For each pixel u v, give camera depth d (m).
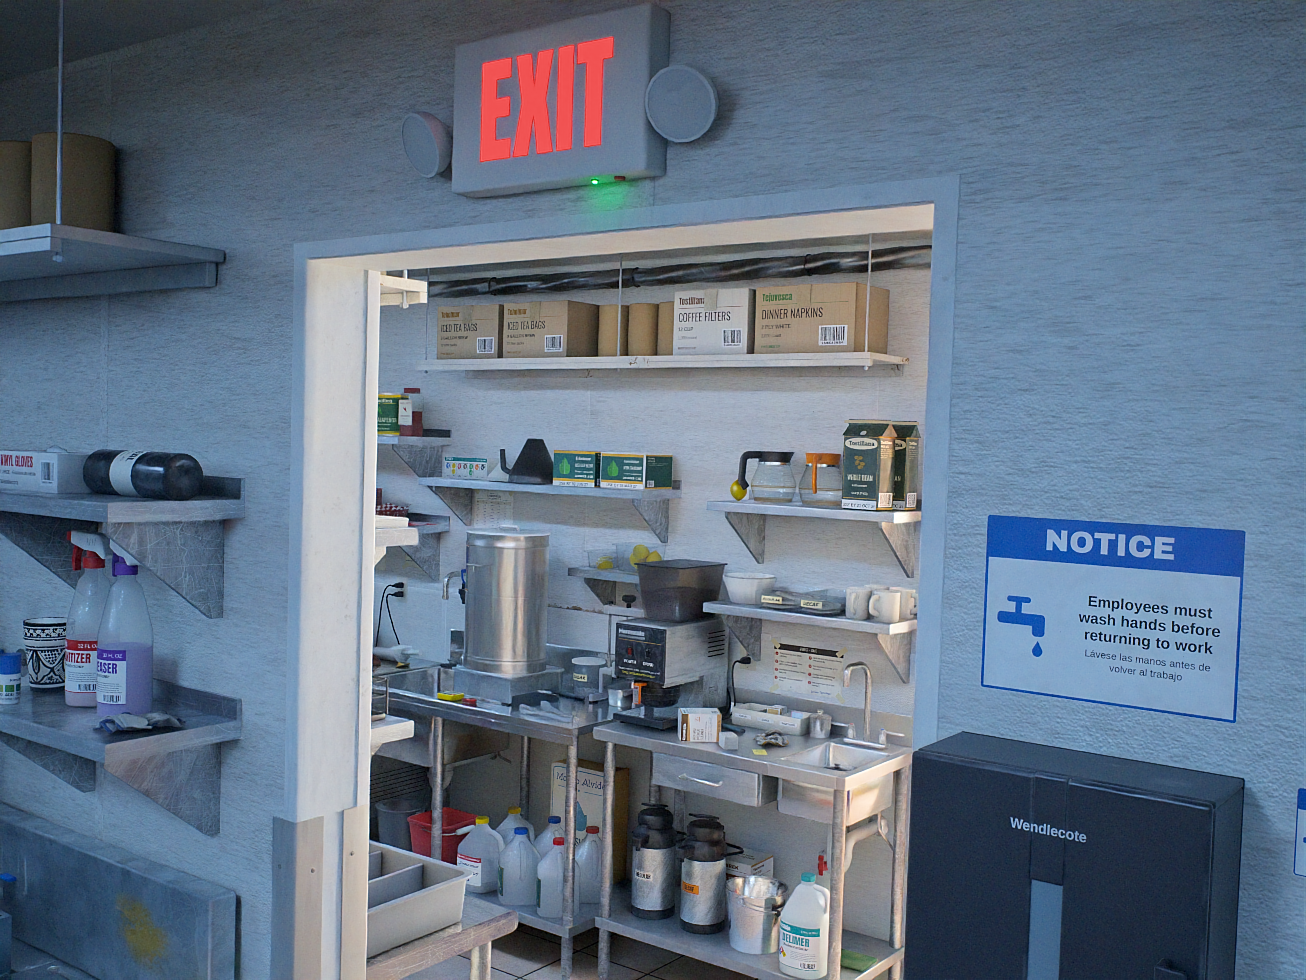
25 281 2.454
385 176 1.887
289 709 2.036
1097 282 1.276
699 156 1.556
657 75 1.504
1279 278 1.178
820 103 1.457
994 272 1.339
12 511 2.075
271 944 2.072
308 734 2.043
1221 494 1.211
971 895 1.236
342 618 2.090
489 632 4.670
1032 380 1.317
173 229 2.204
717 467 4.608
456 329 5.035
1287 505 1.177
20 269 2.302
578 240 1.711
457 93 1.733
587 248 1.780
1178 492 1.234
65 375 2.418
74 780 2.347
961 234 1.360
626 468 4.589
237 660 2.118
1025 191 1.318
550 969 4.476
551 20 1.692
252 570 2.090
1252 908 1.201
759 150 1.506
